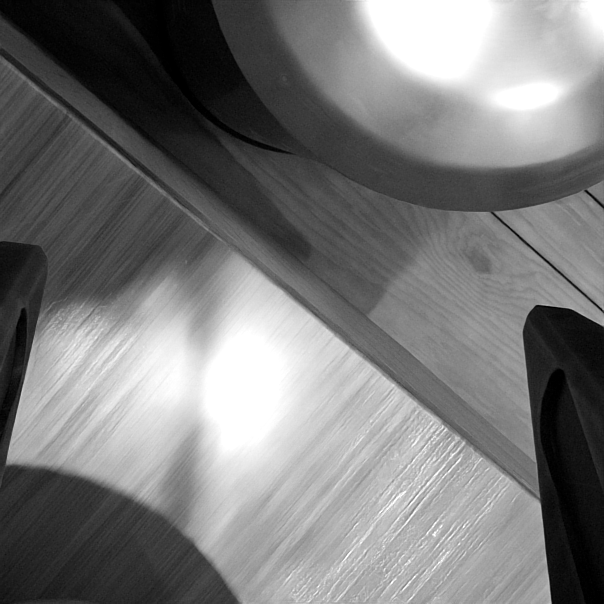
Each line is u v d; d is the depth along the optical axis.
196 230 0.227
